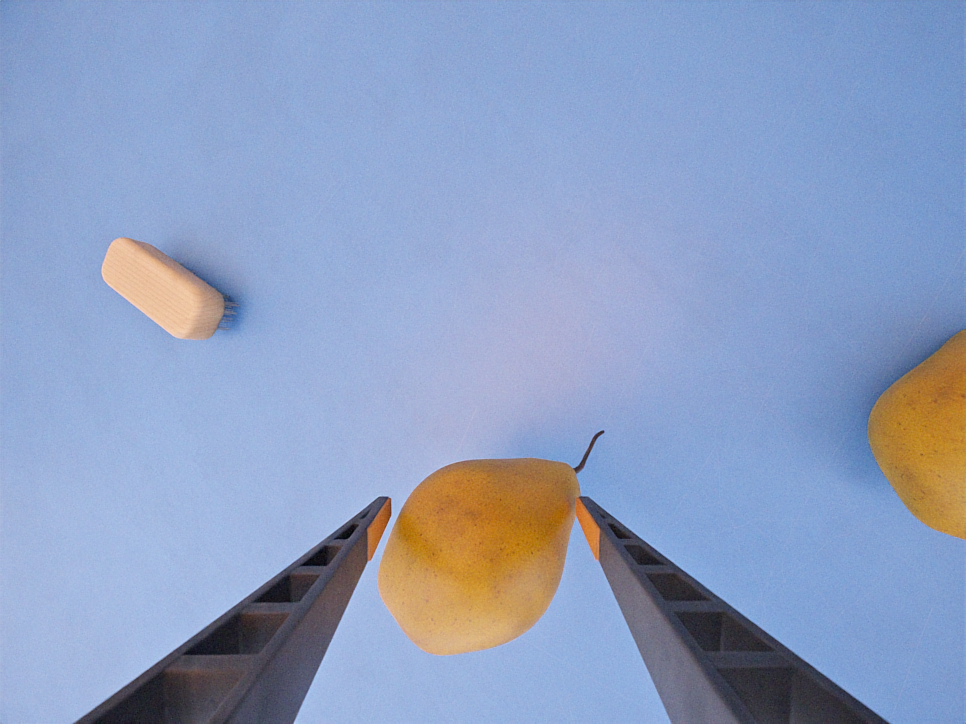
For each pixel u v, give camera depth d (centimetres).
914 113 16.4
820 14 17.4
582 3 20.4
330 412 24.6
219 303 24.7
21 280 34.1
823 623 17.1
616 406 19.7
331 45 25.0
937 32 16.2
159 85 29.5
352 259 24.3
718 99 18.5
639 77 19.6
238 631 7.7
